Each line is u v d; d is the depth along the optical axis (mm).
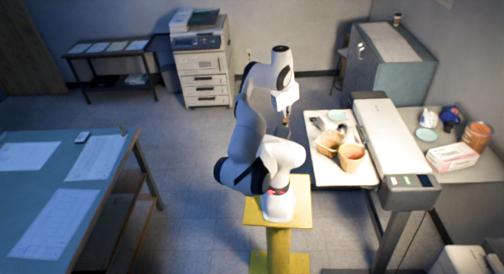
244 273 2234
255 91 4180
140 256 2405
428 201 1519
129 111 4042
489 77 1775
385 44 2578
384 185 1550
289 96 1326
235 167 1047
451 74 2142
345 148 1701
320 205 2644
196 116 3830
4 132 2259
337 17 3820
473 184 1943
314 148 1864
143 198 2603
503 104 1675
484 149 1692
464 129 1719
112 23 4002
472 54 1917
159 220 2656
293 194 1582
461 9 2011
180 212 2704
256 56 4205
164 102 4147
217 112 3862
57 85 4456
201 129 3615
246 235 2475
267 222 1464
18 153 2087
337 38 3991
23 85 4484
